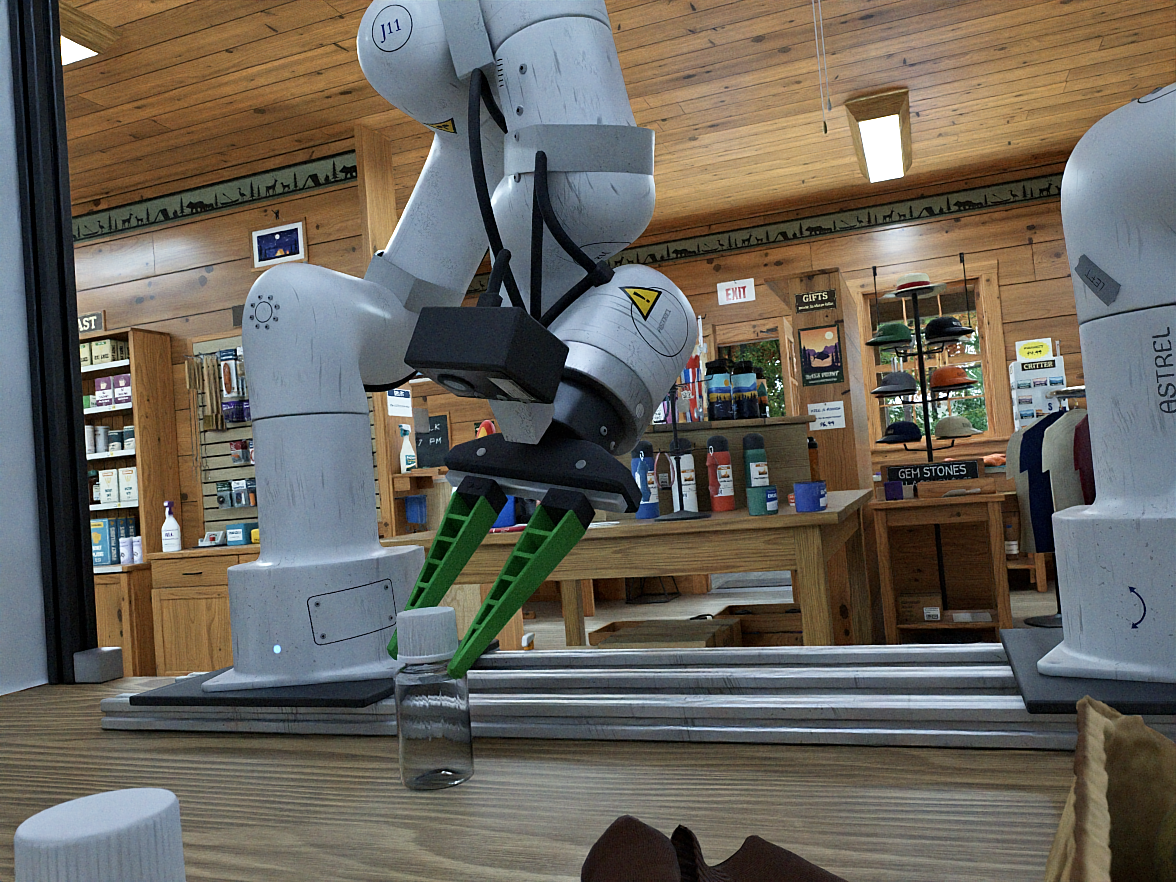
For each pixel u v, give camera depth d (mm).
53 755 560
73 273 843
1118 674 429
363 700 528
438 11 576
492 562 2866
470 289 8344
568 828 372
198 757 527
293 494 607
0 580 788
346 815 409
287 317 609
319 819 407
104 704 615
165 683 771
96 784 490
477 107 548
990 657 544
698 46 4448
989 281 6828
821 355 4531
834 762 426
